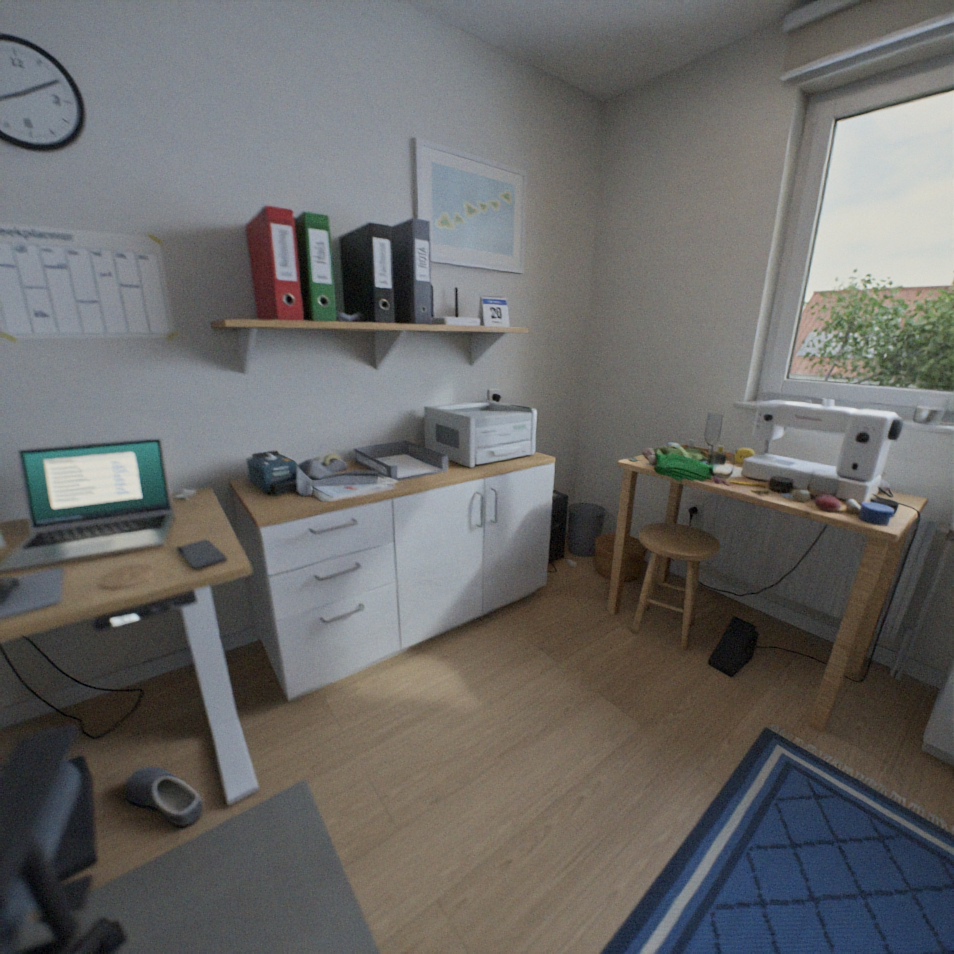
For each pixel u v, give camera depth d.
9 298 1.170
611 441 2.619
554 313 2.423
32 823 0.471
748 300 1.904
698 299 2.073
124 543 1.081
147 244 1.324
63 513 1.161
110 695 1.540
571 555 2.633
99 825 1.115
